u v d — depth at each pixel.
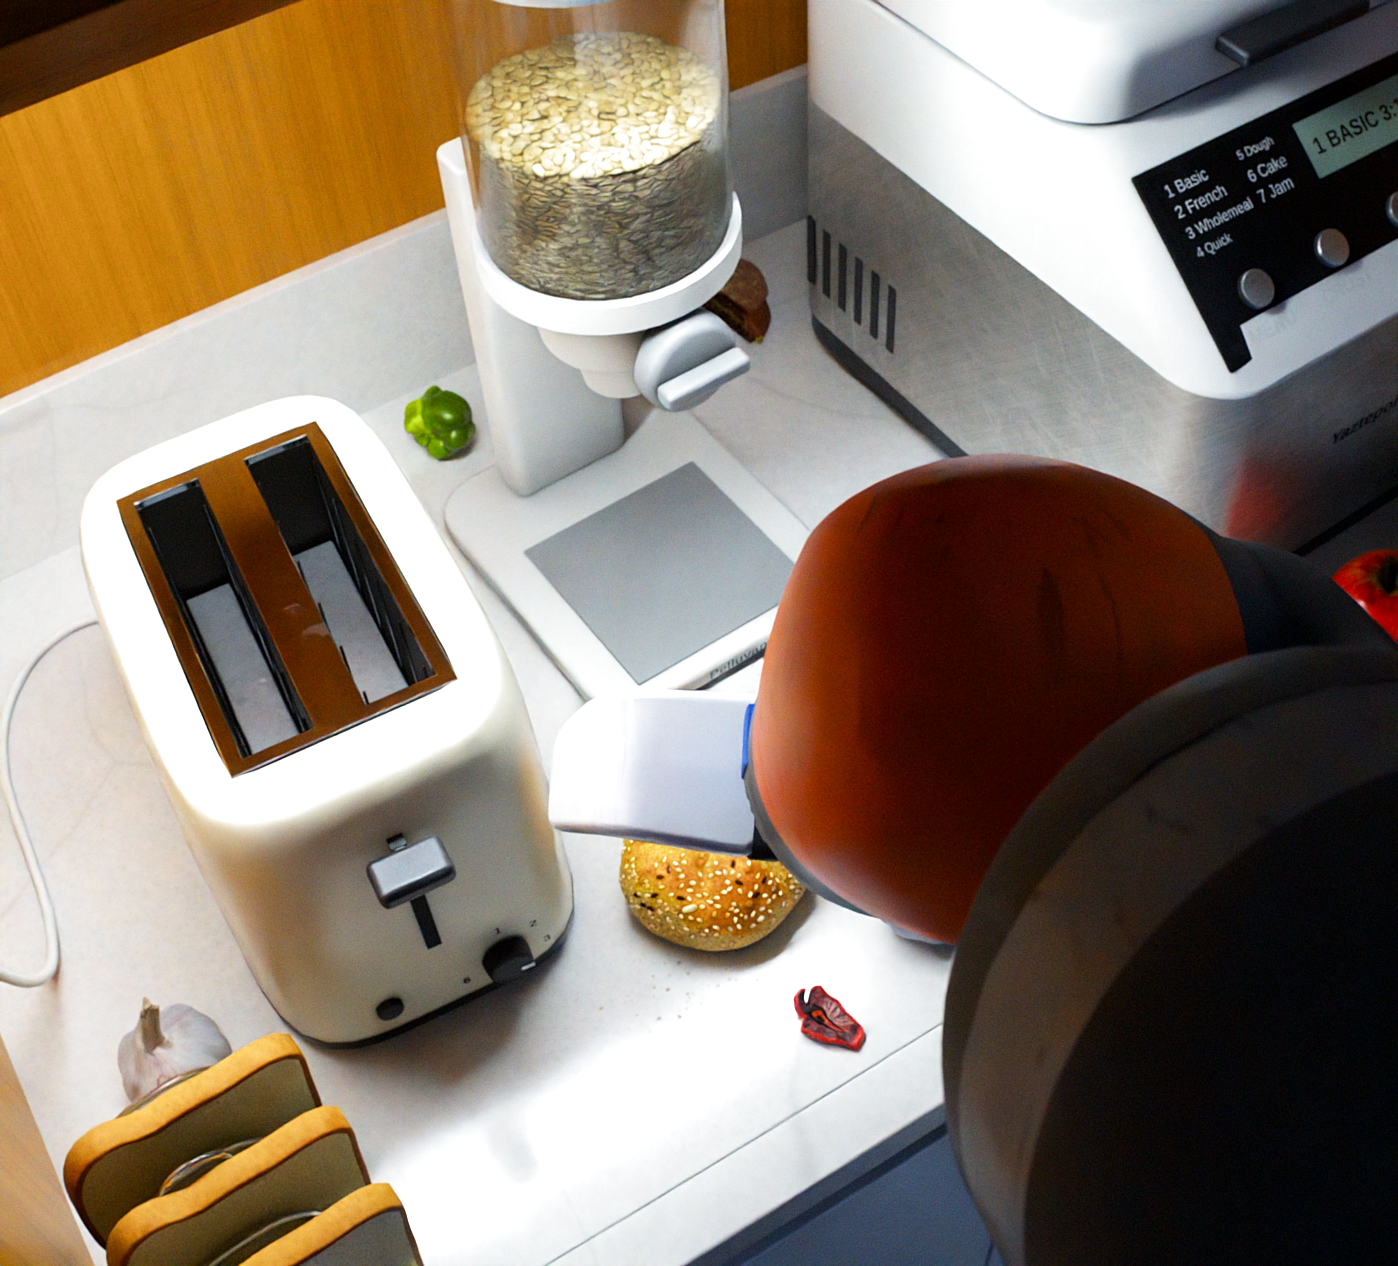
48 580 1.032
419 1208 0.780
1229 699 0.277
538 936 0.828
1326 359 0.822
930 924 0.426
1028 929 0.270
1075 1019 0.247
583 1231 0.770
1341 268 0.825
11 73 0.482
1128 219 0.797
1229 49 0.786
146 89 0.883
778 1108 0.803
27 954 0.872
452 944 0.792
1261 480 0.868
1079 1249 0.233
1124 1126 0.229
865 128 0.934
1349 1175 0.203
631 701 0.596
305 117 0.949
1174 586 0.403
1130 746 0.280
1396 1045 0.207
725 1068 0.817
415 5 0.938
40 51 0.483
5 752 0.947
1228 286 0.802
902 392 1.043
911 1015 0.829
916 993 0.836
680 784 0.592
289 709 0.851
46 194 0.891
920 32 0.852
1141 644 0.390
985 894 0.289
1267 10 0.799
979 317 0.930
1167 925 0.240
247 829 0.691
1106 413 0.871
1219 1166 0.215
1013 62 0.796
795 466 1.059
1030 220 0.846
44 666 0.991
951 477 0.401
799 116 1.138
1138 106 0.791
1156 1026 0.231
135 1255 0.660
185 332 0.988
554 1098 0.811
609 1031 0.832
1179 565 0.409
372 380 1.093
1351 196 0.831
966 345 0.955
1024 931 0.270
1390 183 0.840
